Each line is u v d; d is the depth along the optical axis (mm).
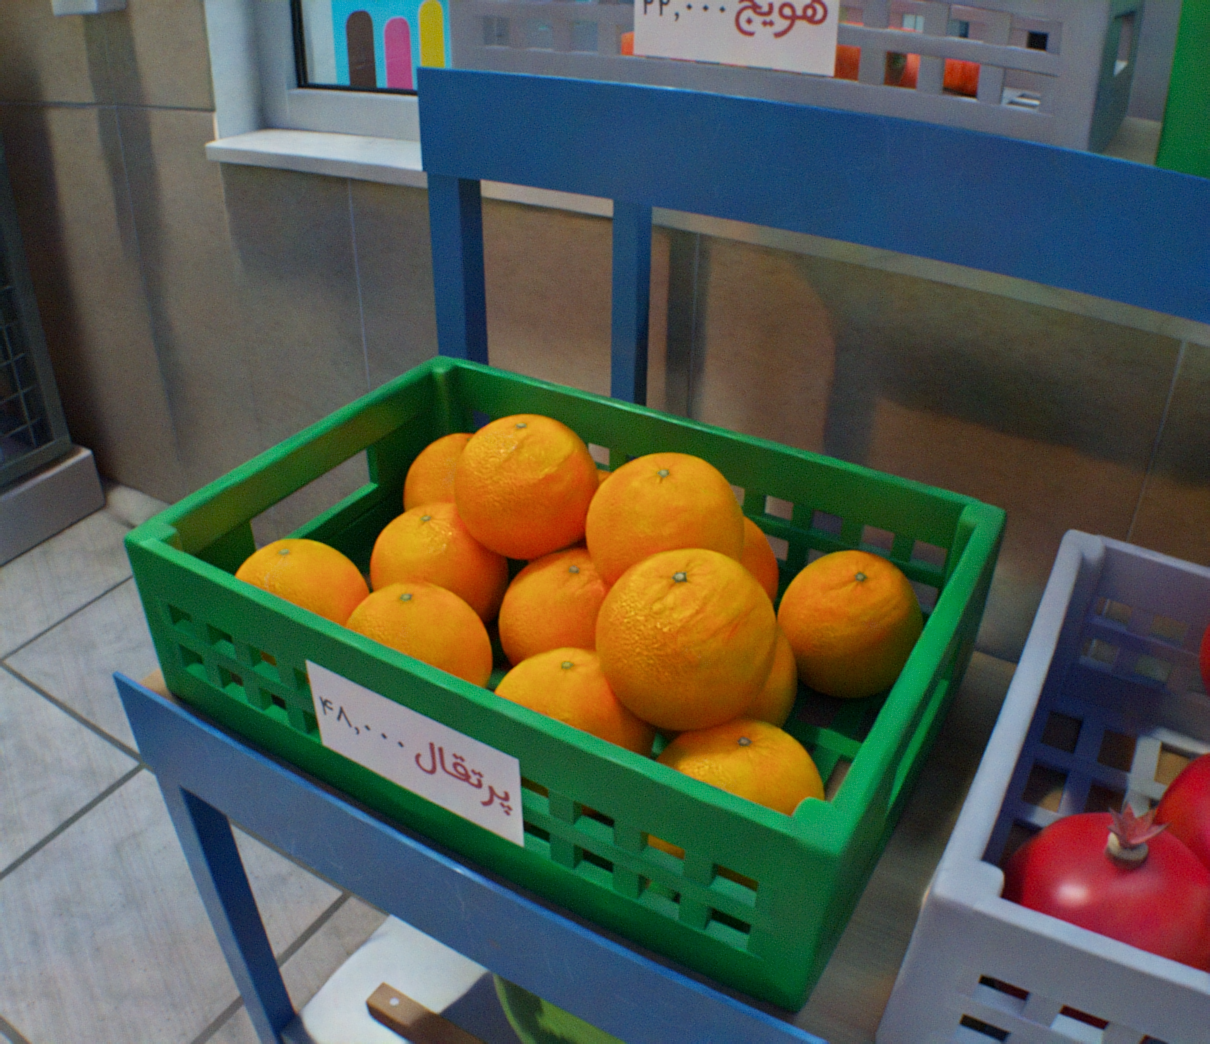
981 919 303
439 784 423
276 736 483
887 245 492
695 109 510
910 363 823
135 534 476
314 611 491
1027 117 434
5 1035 787
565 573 499
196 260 1231
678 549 421
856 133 473
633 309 867
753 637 397
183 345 1325
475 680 477
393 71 1516
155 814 1019
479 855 436
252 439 1337
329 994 727
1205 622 463
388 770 440
